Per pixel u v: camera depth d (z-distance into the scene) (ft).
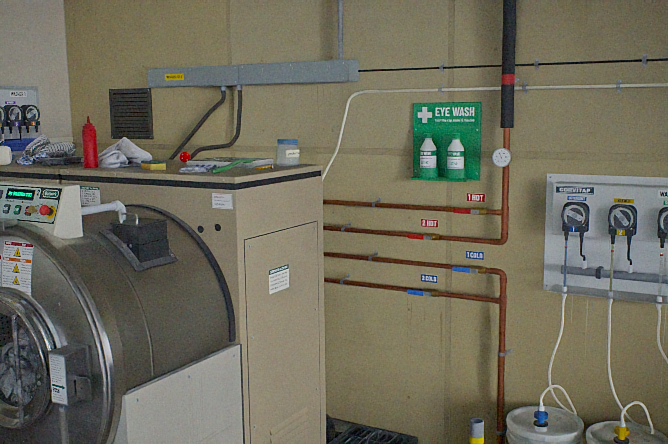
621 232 9.720
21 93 13.927
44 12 14.455
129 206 9.320
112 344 7.204
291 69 11.964
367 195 11.978
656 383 10.160
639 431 10.083
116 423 7.371
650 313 10.073
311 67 11.776
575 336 10.623
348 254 12.085
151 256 8.106
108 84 14.474
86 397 7.210
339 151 12.096
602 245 10.250
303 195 9.795
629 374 10.322
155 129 14.032
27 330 7.516
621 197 9.786
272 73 12.155
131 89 14.132
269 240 9.198
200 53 13.256
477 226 11.125
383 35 11.455
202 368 8.278
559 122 10.322
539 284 10.778
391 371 12.208
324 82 11.847
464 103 10.915
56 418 7.704
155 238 8.140
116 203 8.376
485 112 10.824
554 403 10.912
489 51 10.671
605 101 9.985
